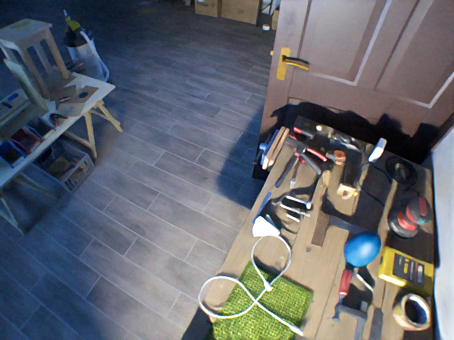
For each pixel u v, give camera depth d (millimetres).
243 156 2138
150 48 3185
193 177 1999
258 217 913
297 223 918
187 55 3076
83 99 1736
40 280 1471
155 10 4018
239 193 1926
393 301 748
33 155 1422
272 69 1259
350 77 1159
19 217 1724
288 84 1297
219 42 3302
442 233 878
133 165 2049
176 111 2443
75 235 1673
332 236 889
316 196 988
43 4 4391
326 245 868
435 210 987
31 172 1974
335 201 976
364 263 765
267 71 2906
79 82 1867
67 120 1607
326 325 711
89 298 1434
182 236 1712
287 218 929
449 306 701
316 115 1391
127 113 2417
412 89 1084
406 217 837
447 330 672
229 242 1698
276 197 981
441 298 745
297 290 774
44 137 1486
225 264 825
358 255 754
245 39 3381
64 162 1999
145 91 2625
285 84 1303
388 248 828
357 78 1148
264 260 835
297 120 1241
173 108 2468
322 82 1226
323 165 1080
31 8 4268
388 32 940
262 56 3112
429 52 939
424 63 978
